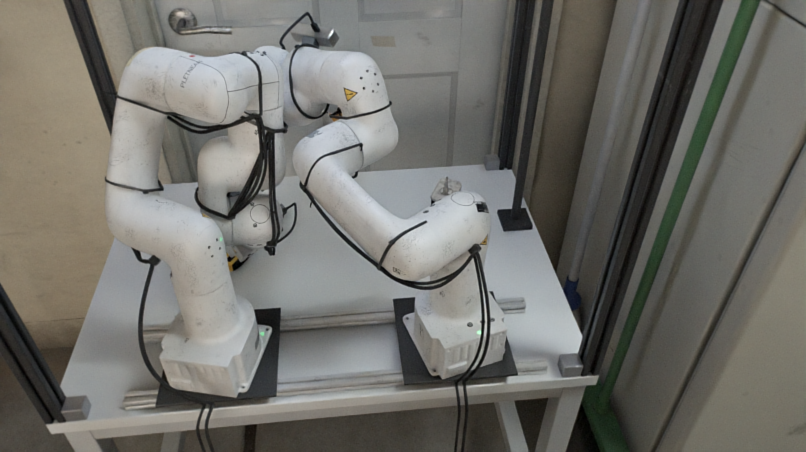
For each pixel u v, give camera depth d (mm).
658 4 1176
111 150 841
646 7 1134
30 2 1289
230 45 1502
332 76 896
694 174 1092
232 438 1702
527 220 1283
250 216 947
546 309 1113
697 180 1084
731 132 981
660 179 757
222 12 1459
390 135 936
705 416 1147
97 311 1118
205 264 840
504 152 1407
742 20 865
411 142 1728
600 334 948
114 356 1042
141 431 996
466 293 922
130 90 817
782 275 917
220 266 868
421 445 1682
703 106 962
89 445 1006
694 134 990
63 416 940
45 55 1361
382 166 1771
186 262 828
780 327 997
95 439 1000
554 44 1441
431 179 1414
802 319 989
